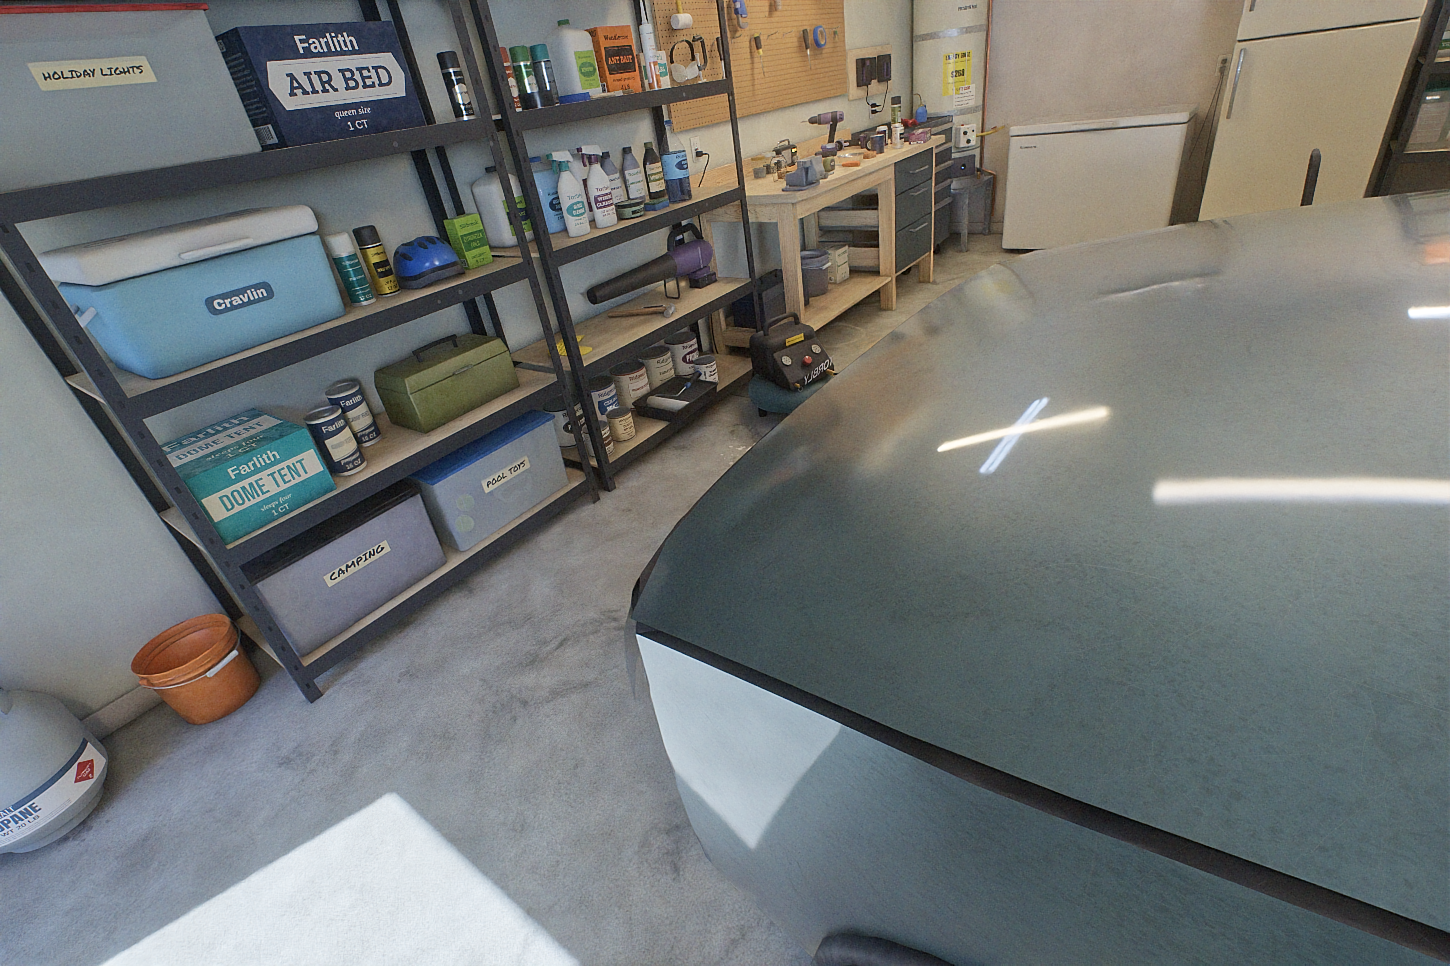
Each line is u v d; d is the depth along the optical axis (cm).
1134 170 429.9
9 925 150.3
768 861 80.3
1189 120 414.8
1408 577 49.8
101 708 195.2
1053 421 83.1
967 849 50.9
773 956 124.2
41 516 176.8
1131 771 44.7
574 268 298.3
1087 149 439.3
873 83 468.1
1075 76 475.6
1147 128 415.7
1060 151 448.8
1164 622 53.0
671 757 87.7
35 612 179.8
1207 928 40.5
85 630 189.0
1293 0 345.8
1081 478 71.3
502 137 257.9
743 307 362.6
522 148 213.8
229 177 155.7
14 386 167.8
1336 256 104.9
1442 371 69.2
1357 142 356.9
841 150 424.8
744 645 67.8
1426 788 38.7
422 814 160.1
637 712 177.6
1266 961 38.9
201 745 188.8
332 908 143.4
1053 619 56.7
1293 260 108.2
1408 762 40.0
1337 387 71.6
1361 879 36.3
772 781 69.0
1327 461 62.3
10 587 174.9
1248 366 80.4
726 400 342.3
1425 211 118.7
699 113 337.2
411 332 245.5
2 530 171.5
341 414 195.2
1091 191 449.4
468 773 168.3
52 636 183.6
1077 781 45.3
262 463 175.9
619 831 149.5
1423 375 69.4
